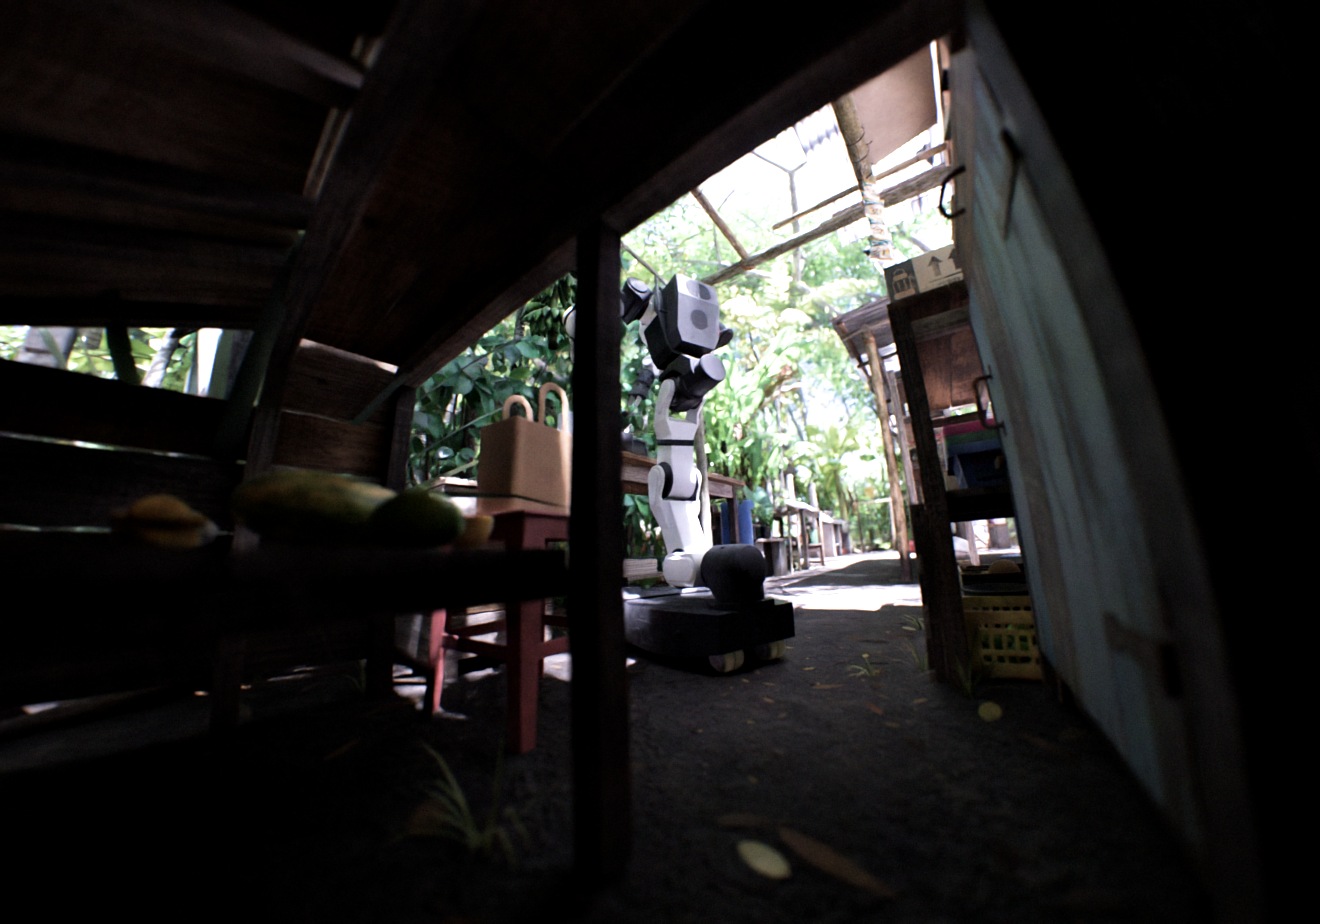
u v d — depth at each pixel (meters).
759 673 1.011
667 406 1.473
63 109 0.303
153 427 0.654
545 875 0.365
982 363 0.828
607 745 0.393
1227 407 0.162
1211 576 0.158
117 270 0.524
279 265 0.603
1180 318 0.176
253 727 0.671
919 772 0.506
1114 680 0.345
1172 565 0.189
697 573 1.208
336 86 0.355
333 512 0.449
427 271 0.695
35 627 0.168
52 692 0.506
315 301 0.653
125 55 0.286
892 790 0.474
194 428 0.703
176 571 0.214
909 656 1.043
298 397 0.859
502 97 0.412
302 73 0.331
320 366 0.904
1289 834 0.127
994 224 0.481
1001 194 0.409
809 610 1.922
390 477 0.961
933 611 0.856
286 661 0.763
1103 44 0.206
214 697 0.634
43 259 0.453
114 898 0.291
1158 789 0.267
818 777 0.522
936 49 1.142
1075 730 0.550
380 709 0.789
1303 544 0.140
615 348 0.513
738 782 0.525
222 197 0.437
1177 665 0.228
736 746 0.631
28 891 0.282
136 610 0.200
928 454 0.912
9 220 0.371
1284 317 0.214
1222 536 0.158
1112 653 0.344
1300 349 0.208
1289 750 0.132
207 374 1.324
